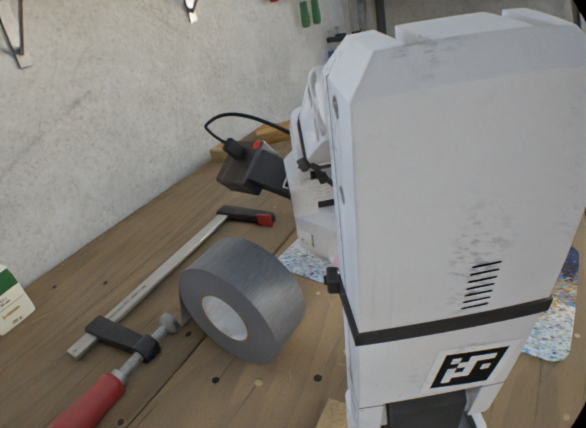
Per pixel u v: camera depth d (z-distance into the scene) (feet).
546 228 0.218
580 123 0.172
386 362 0.314
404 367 0.319
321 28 4.276
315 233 0.857
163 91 2.448
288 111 3.889
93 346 1.272
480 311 0.270
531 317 0.277
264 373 1.013
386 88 0.171
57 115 1.889
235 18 2.979
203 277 0.940
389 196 0.206
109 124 2.147
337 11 4.623
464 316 0.272
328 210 0.865
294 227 1.650
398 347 0.299
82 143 2.026
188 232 1.848
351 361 0.374
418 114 0.175
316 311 1.172
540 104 0.168
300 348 1.059
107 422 0.978
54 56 1.824
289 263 1.417
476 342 0.297
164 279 1.536
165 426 0.932
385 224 0.218
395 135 0.183
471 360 0.314
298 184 0.784
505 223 0.216
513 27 0.164
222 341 1.089
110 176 2.203
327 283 0.342
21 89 1.715
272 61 3.505
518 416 0.705
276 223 1.717
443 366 0.318
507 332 0.289
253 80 3.299
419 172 0.196
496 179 0.197
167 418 0.953
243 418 0.905
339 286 0.333
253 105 3.347
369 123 0.179
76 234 2.078
